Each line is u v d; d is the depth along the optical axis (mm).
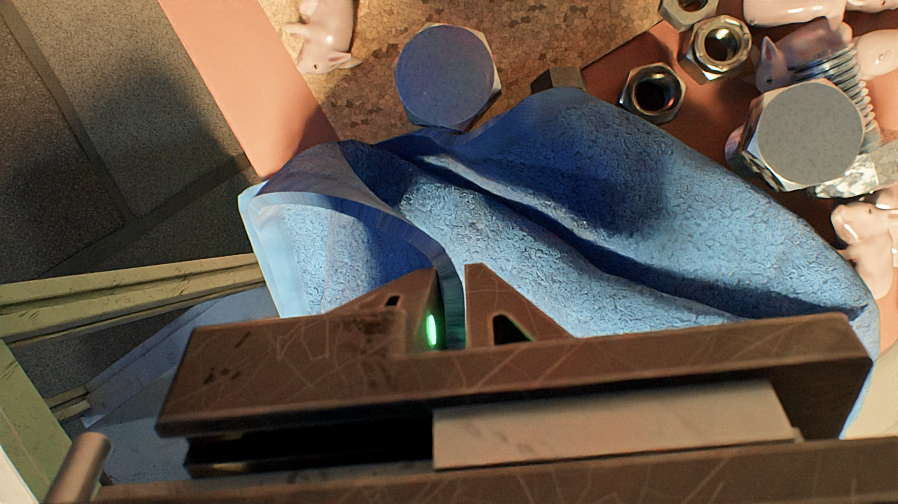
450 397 77
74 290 520
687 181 177
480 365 79
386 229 147
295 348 85
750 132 182
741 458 65
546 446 72
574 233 192
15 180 1138
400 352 83
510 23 221
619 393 76
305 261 224
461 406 78
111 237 1132
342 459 85
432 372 79
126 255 1126
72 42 1116
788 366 74
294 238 219
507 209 203
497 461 72
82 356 1144
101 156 1123
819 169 177
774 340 76
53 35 1119
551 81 205
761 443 70
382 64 225
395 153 221
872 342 173
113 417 876
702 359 75
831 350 74
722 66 204
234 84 234
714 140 220
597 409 75
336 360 83
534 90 211
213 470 87
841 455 64
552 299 184
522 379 77
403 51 182
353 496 68
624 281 175
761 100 181
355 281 194
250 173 1099
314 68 218
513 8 220
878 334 176
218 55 234
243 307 957
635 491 64
